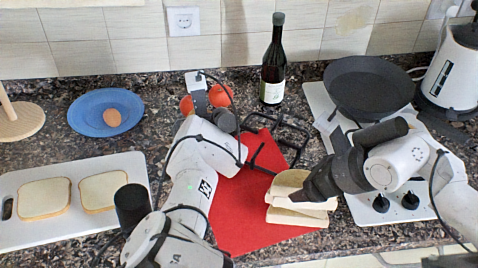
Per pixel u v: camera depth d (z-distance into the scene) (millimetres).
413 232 1033
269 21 1285
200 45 1302
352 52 1413
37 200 1024
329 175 868
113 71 1317
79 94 1310
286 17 1285
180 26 1245
